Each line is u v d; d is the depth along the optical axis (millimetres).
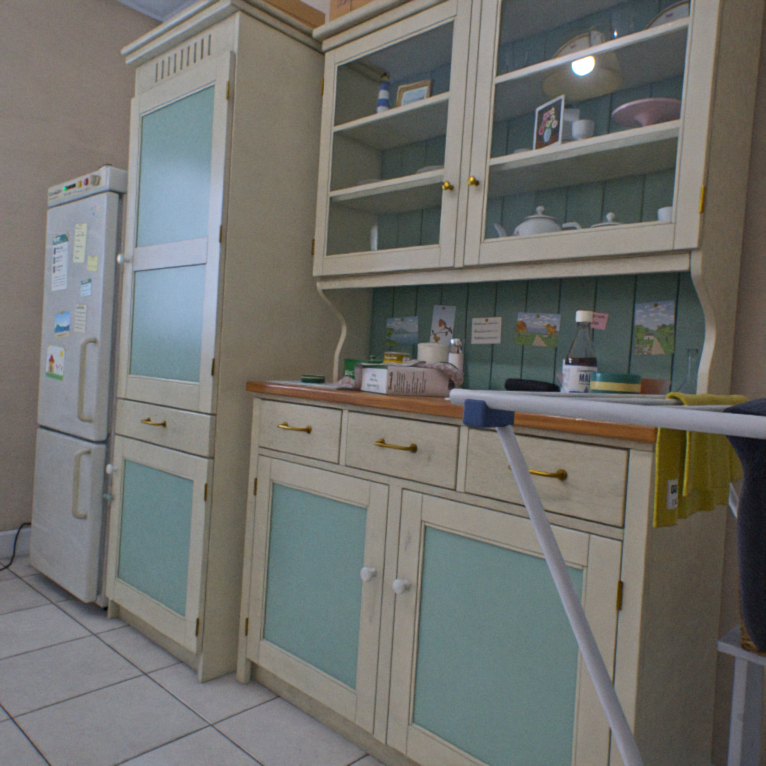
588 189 1677
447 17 1688
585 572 1199
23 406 2936
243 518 1973
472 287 1917
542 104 1730
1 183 2821
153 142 2155
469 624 1379
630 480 1144
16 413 2918
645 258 1340
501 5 1583
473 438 1370
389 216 2155
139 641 2155
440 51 1924
